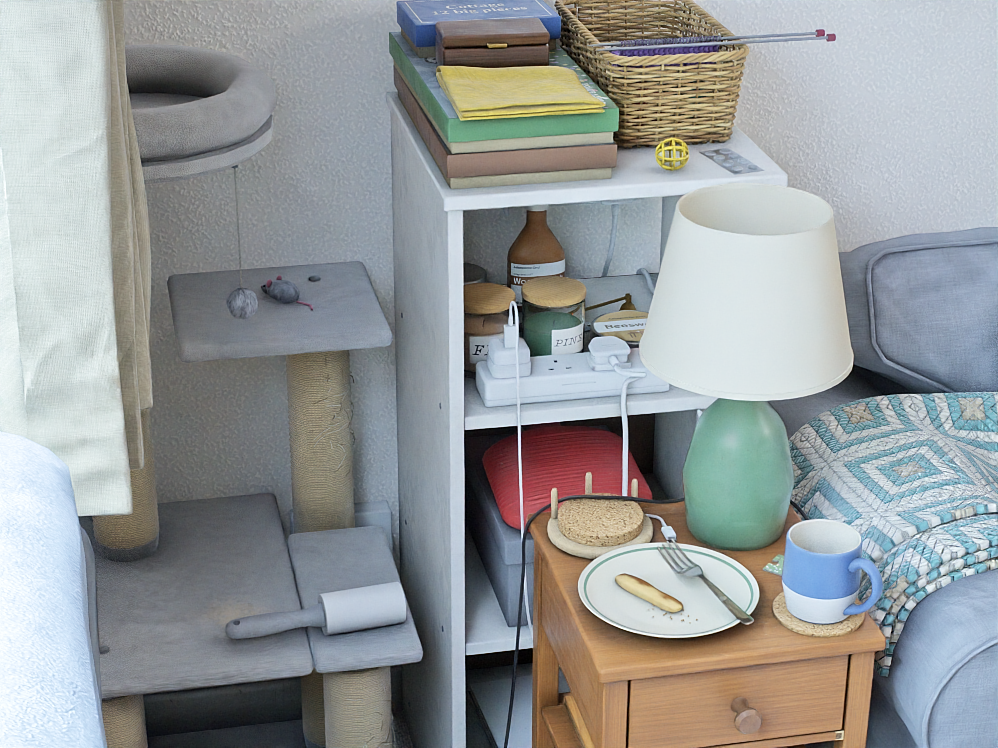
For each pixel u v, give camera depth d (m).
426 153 2.369
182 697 2.929
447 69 2.316
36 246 1.560
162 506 2.730
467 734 2.846
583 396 2.404
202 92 2.420
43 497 0.701
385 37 2.592
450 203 2.229
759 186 2.229
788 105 2.754
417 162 2.427
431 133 2.319
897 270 2.586
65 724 0.585
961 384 2.583
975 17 2.758
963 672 2.135
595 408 2.392
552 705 2.433
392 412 2.822
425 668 2.733
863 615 2.136
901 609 2.223
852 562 2.084
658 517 2.337
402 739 2.954
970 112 2.818
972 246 2.609
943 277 2.586
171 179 2.218
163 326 2.695
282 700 2.967
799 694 2.124
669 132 2.380
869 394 2.674
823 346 2.132
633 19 2.654
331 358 2.598
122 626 2.447
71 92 1.510
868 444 2.464
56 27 1.487
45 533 0.680
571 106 2.219
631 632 2.112
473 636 2.511
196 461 2.789
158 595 2.514
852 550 2.083
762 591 2.190
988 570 2.233
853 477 2.406
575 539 2.262
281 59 2.575
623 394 2.389
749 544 2.265
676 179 2.286
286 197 2.655
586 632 2.111
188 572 2.567
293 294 2.501
